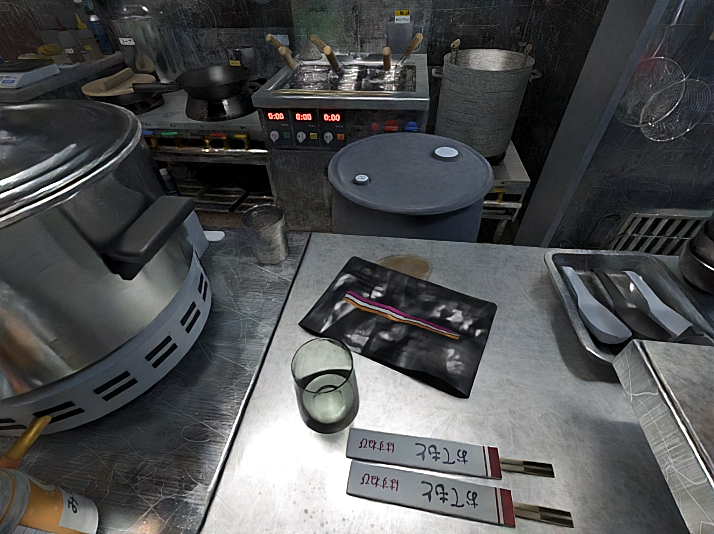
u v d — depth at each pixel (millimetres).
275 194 1678
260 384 415
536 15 1555
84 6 1650
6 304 245
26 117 318
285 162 1428
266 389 410
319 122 1300
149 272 334
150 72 1672
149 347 362
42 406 318
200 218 2062
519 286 521
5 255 231
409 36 1592
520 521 310
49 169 259
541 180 1422
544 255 520
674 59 1080
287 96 1224
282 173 1467
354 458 350
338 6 1549
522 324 469
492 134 1449
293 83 1320
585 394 395
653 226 1355
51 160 266
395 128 1246
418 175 916
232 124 1419
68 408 333
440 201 821
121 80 1545
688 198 1392
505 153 1623
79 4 1590
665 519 308
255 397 403
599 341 444
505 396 396
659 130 1229
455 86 1382
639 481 330
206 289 461
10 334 258
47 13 1831
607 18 1028
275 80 1377
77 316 285
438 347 428
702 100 1106
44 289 258
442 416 381
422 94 1198
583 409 382
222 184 2011
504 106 1373
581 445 355
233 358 443
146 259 280
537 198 1449
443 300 492
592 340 445
